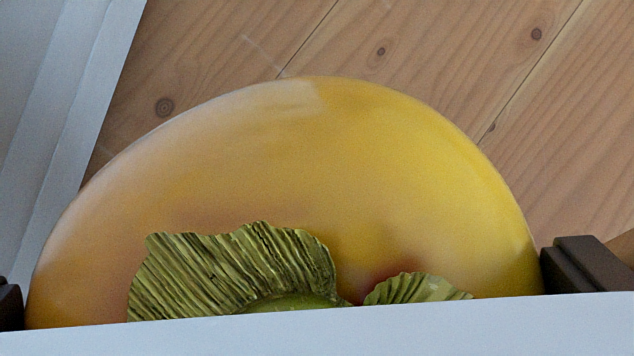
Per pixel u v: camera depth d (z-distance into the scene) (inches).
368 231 5.44
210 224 5.42
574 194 42.41
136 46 42.01
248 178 5.47
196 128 5.80
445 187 5.60
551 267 5.94
